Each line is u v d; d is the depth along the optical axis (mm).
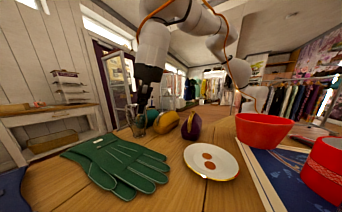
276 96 1687
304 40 2586
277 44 2781
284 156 194
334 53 2033
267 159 187
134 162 176
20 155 746
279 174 153
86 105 1070
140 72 209
